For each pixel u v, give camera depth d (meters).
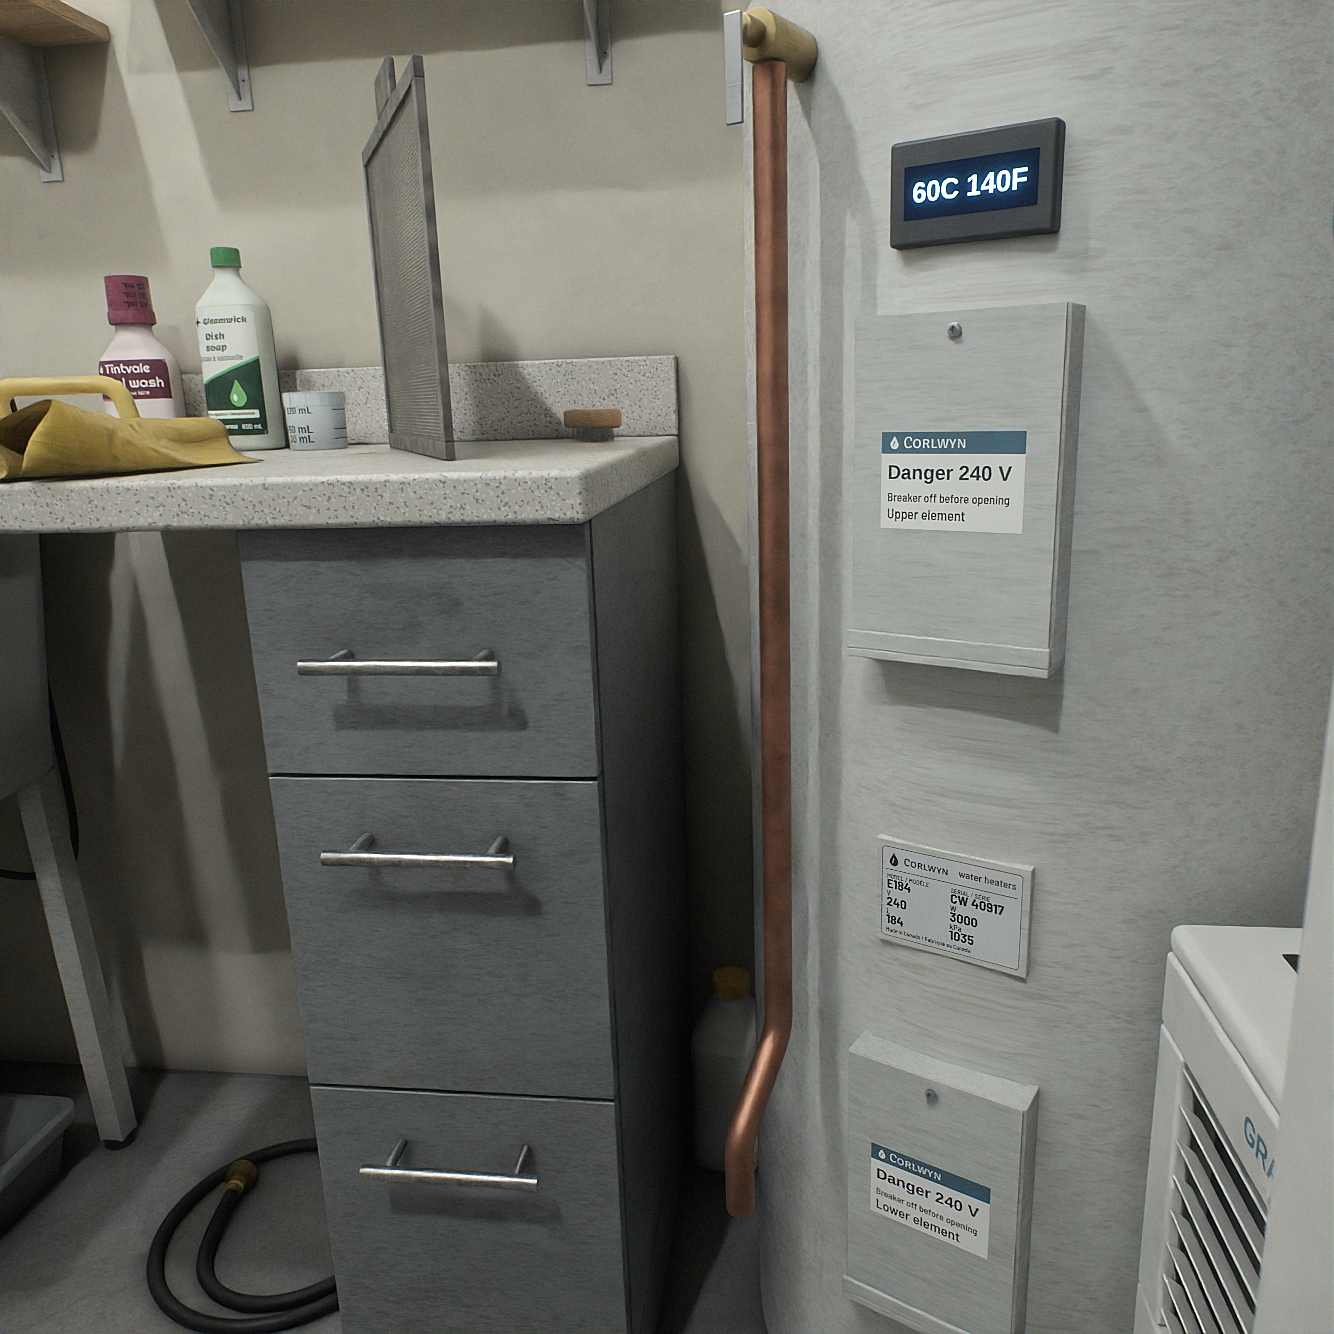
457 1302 0.948
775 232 0.681
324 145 1.220
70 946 1.334
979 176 0.615
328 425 1.166
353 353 1.275
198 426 0.935
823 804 0.806
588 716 0.794
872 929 0.788
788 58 0.666
